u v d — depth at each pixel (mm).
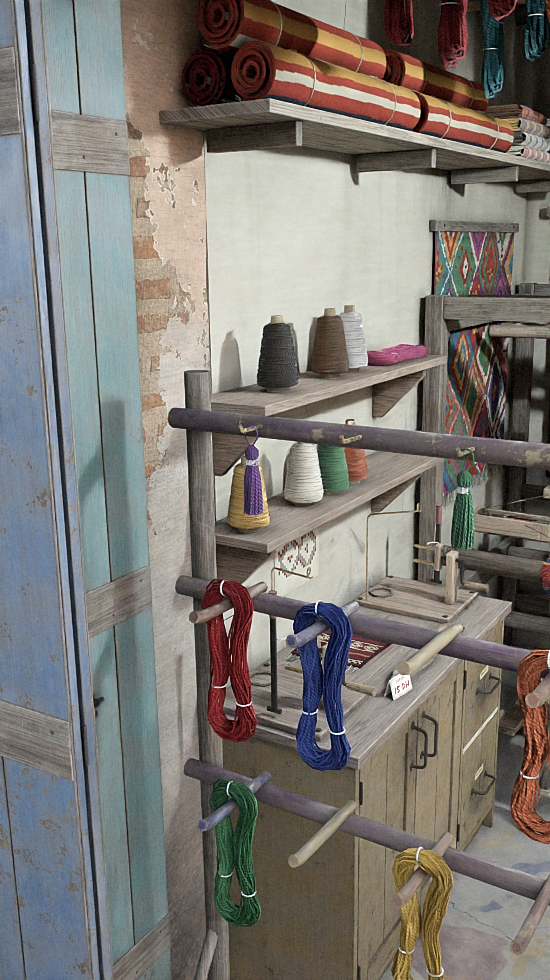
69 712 1234
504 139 2760
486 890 2690
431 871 1494
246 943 2293
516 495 3956
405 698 2208
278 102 1684
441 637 1441
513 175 2907
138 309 1831
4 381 1147
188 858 2239
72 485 1180
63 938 1357
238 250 2083
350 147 2286
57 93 1489
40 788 1301
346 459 2422
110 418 1696
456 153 2478
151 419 1906
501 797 3140
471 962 2421
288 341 2045
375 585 2895
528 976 2372
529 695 1233
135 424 1757
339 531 2699
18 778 1321
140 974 2003
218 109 1721
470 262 3276
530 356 3800
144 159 1785
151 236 1832
